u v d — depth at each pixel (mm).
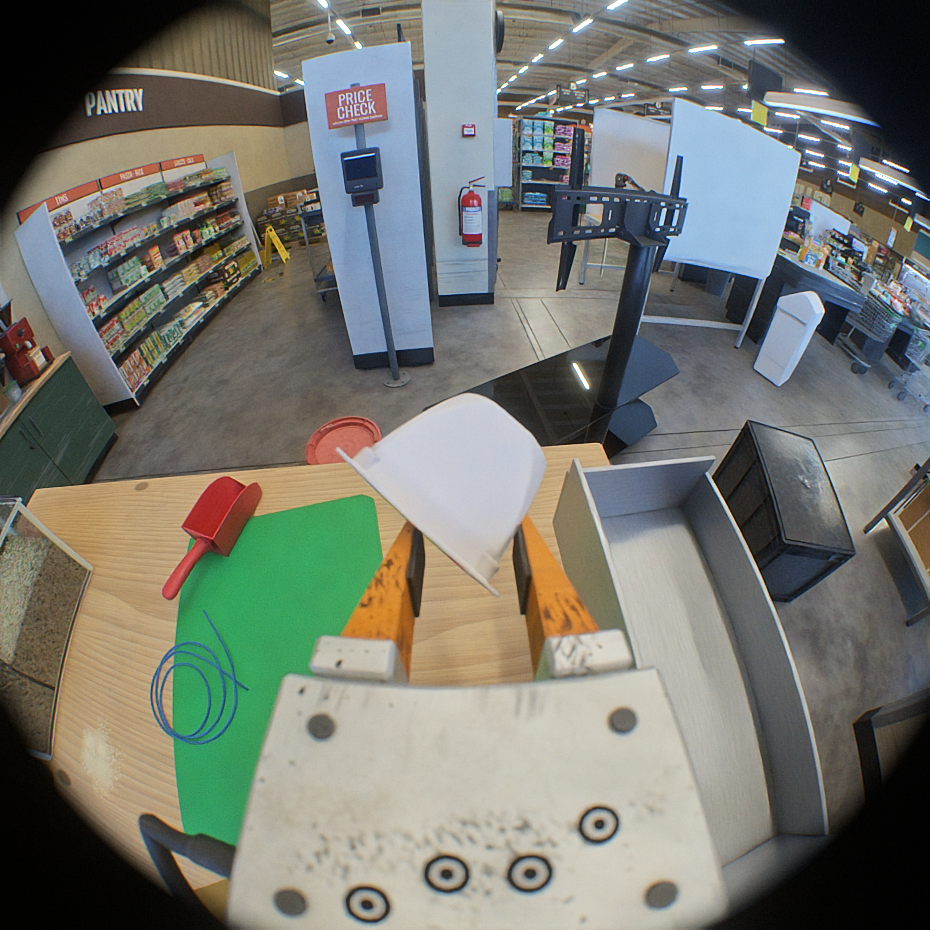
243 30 2190
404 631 104
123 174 1605
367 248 1623
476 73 1451
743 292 2512
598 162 2307
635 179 2399
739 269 1908
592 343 1592
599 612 178
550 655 82
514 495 138
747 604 188
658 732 53
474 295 2748
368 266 1699
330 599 384
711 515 235
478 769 51
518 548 132
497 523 133
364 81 975
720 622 204
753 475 1113
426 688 67
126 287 1948
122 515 460
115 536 430
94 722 221
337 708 61
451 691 66
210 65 2058
